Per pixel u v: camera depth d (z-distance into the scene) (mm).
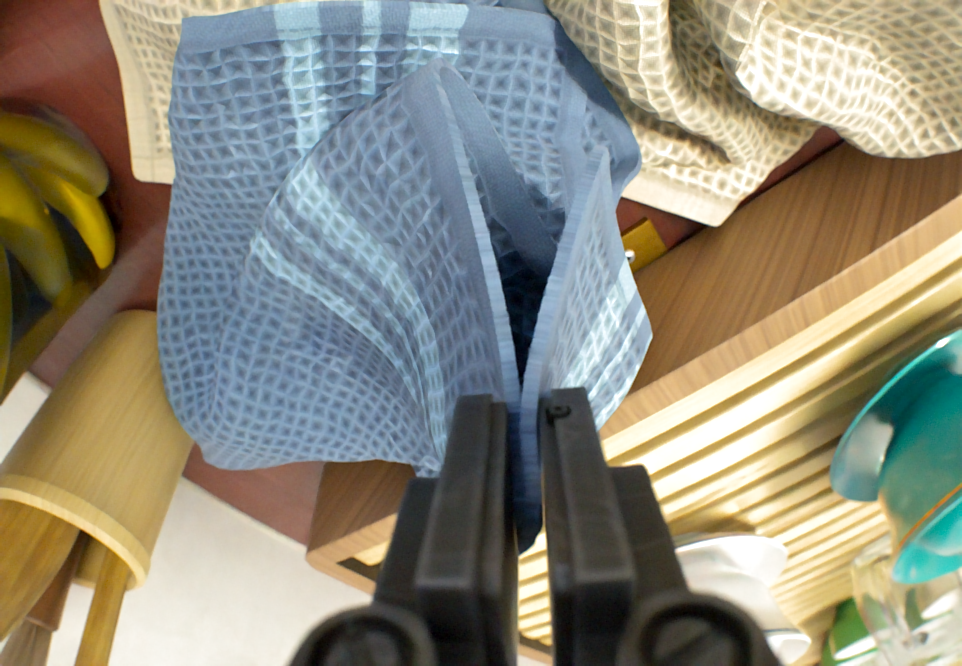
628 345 138
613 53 111
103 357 179
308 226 132
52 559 129
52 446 142
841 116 108
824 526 254
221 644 254
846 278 135
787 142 162
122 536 145
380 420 187
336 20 103
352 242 128
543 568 254
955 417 131
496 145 123
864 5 78
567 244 81
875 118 116
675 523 235
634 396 164
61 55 137
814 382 175
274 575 312
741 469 208
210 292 181
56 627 143
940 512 120
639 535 55
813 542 263
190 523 282
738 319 153
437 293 110
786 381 174
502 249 124
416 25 110
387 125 103
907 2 72
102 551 176
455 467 58
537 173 136
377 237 121
